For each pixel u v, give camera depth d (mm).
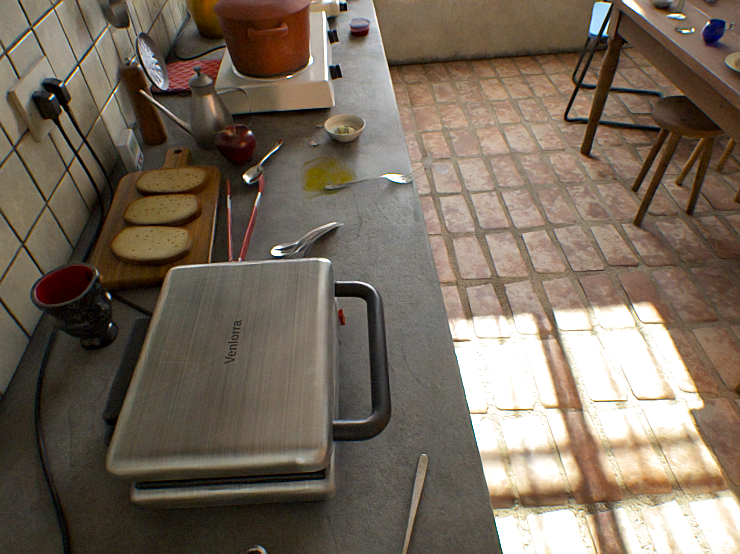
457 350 1864
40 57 864
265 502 575
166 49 1508
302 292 661
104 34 1114
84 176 978
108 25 1141
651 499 1474
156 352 604
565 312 1965
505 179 2577
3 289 730
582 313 1957
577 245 2220
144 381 576
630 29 2142
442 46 3496
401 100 3202
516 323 1939
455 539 562
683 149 2694
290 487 564
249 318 634
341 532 572
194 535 577
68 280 740
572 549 1390
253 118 1236
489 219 2367
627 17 2157
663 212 2347
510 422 1658
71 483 625
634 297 2001
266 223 956
